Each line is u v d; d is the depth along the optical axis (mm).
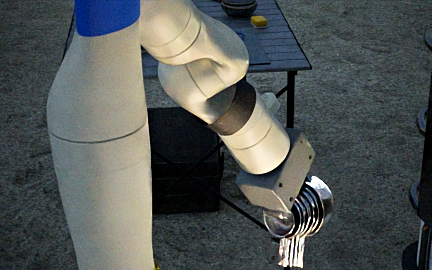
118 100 684
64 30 4990
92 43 652
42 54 4604
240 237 2850
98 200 717
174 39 802
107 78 670
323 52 4542
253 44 2408
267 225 1120
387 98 3938
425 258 2014
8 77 4290
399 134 3573
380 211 2988
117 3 649
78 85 668
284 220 1122
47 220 2976
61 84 680
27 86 4169
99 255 744
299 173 1056
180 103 911
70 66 668
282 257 1123
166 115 3273
